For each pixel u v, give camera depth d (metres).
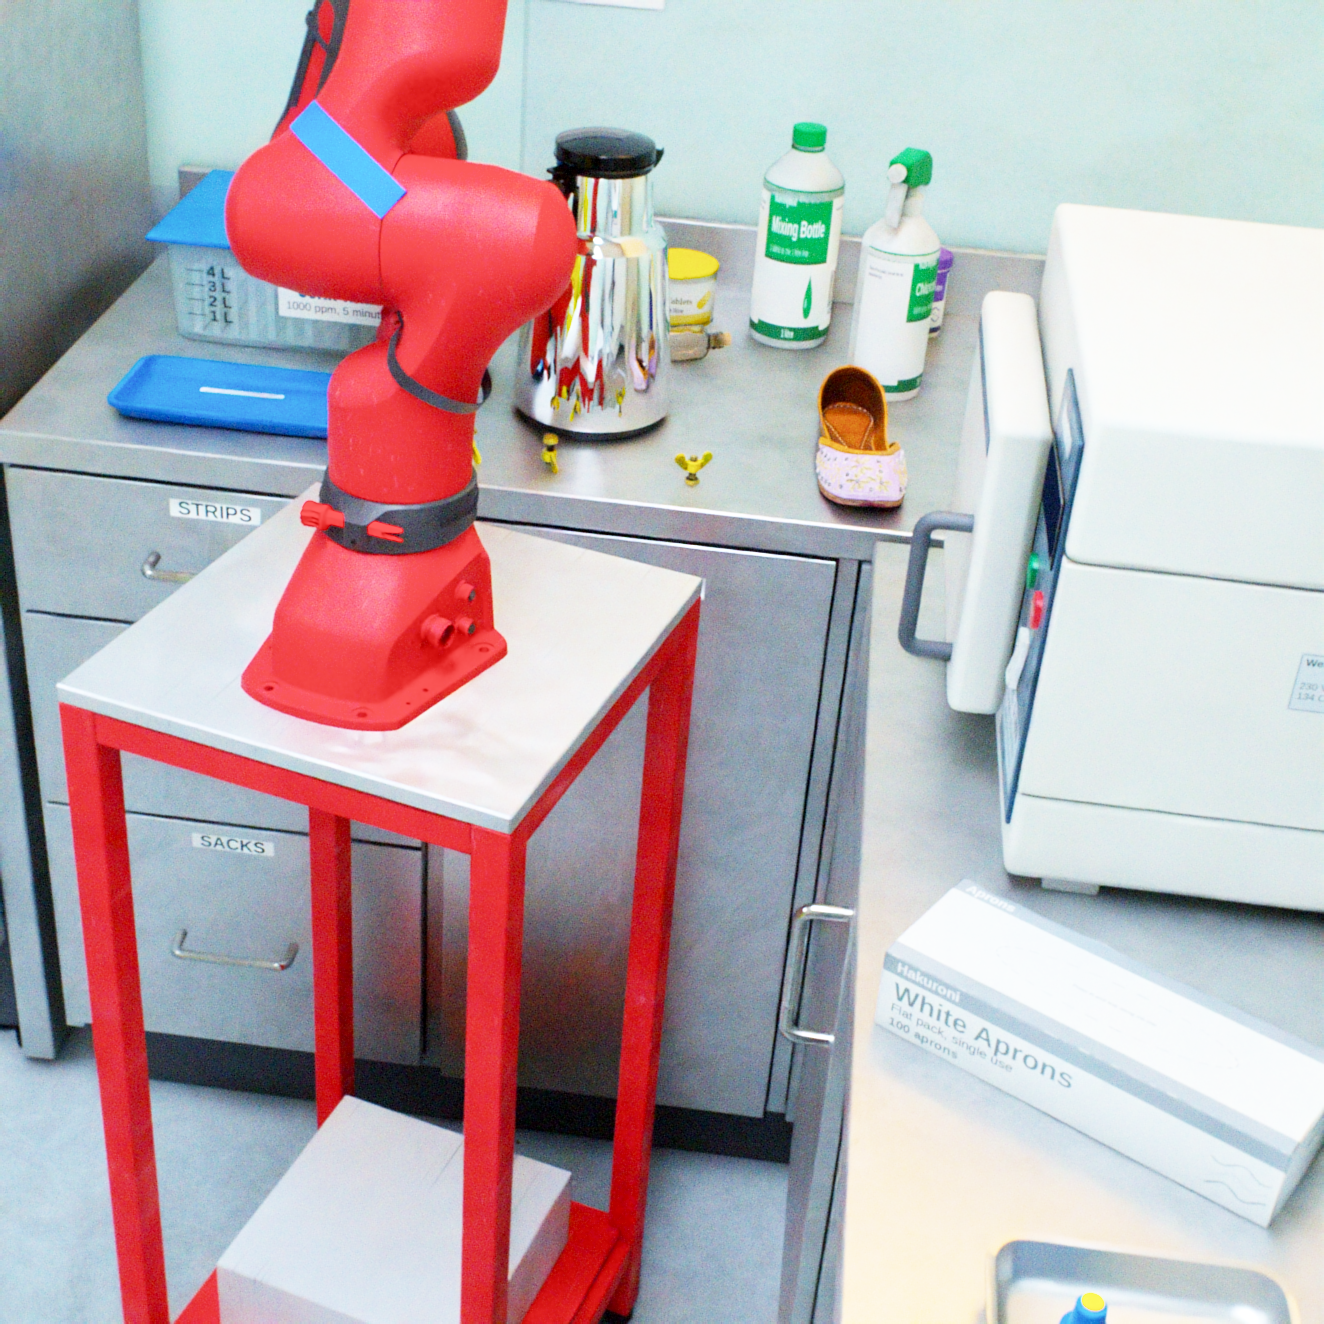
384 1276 1.903
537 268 1.395
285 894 2.190
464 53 1.393
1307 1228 1.160
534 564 1.723
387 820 1.453
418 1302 1.879
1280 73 2.205
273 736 1.472
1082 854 1.389
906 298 2.073
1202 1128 1.156
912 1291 1.100
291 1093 2.439
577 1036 2.248
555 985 2.213
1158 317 1.372
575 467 1.950
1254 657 1.295
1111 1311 1.092
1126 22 2.195
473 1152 1.586
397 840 2.134
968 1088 1.241
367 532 1.492
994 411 1.414
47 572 2.010
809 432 2.058
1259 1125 1.144
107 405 1.996
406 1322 1.859
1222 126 2.241
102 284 2.296
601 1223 2.111
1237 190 2.276
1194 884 1.391
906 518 1.905
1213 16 2.182
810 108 2.282
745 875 2.106
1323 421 1.238
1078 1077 1.199
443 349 1.429
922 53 2.237
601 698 1.547
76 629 2.041
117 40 2.253
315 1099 2.440
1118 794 1.360
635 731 2.028
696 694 1.997
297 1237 1.936
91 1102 2.414
